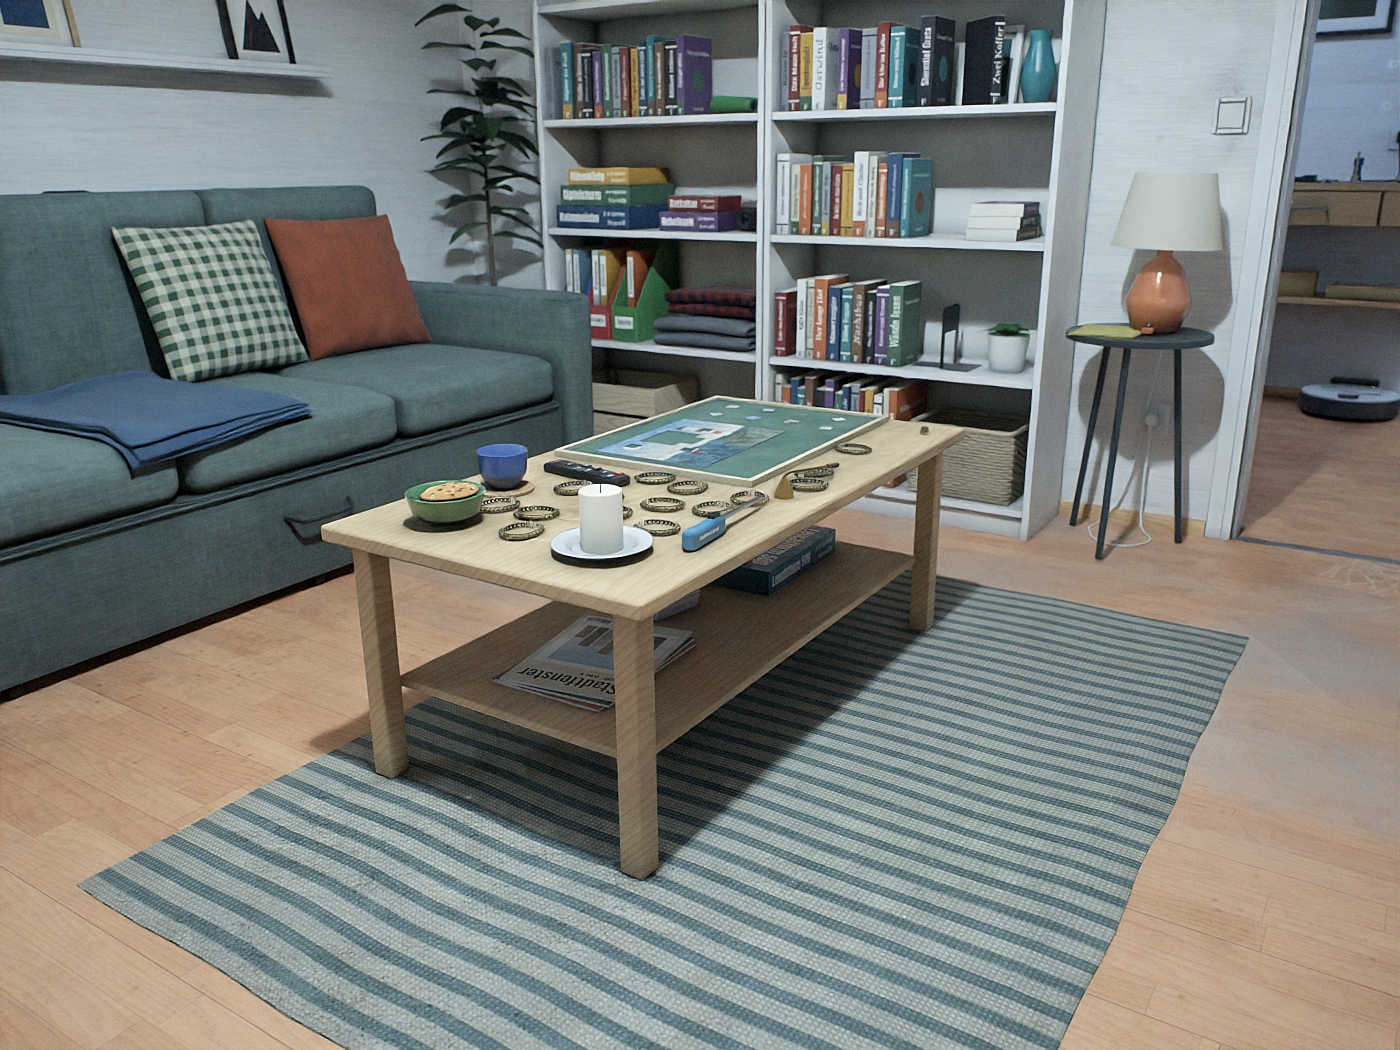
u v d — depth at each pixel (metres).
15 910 1.515
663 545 1.591
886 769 1.830
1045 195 2.949
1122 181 2.858
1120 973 1.379
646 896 1.520
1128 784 1.780
